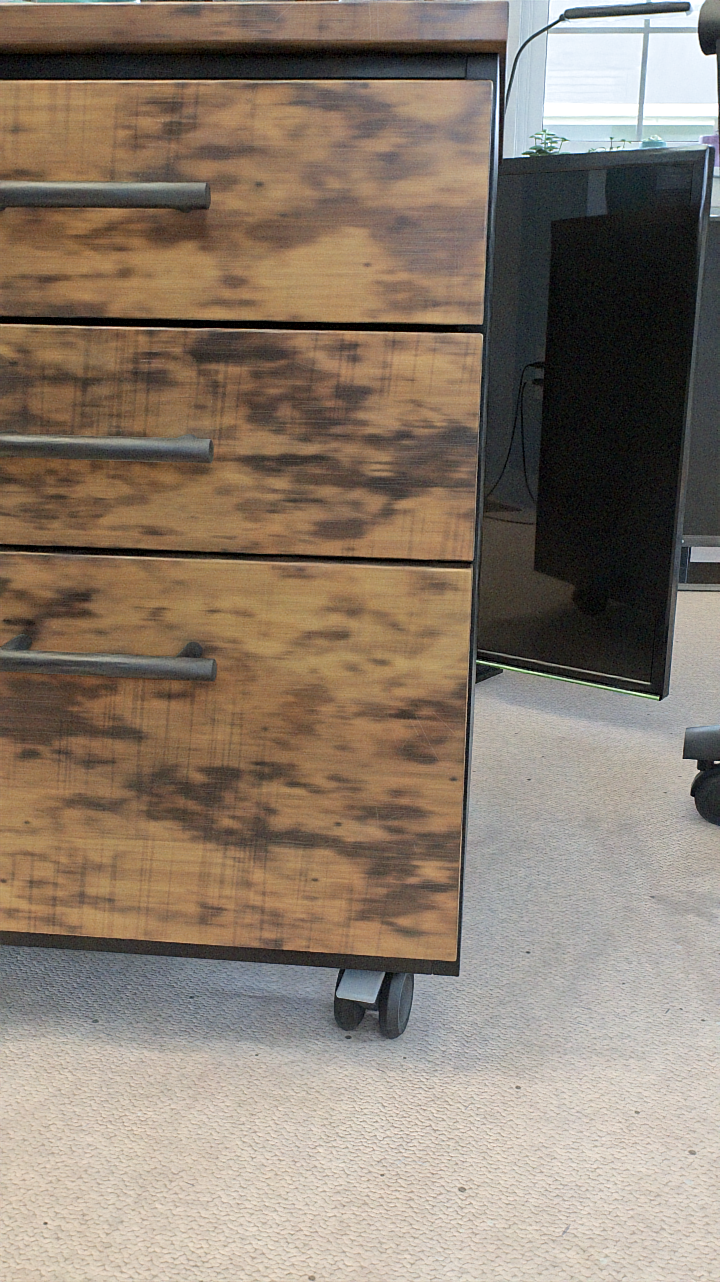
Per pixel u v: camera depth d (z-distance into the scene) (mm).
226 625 668
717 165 3095
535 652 1412
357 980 740
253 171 607
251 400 636
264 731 682
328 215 608
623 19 2901
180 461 606
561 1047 770
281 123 600
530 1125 694
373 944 708
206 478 649
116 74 620
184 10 589
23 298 634
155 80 602
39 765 701
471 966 865
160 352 634
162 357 635
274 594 661
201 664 630
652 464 1283
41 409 648
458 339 617
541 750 1304
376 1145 675
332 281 616
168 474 650
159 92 602
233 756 687
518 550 1399
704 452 2125
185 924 717
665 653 1313
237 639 669
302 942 712
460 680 662
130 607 671
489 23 576
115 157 612
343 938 709
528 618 1408
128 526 660
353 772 682
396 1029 758
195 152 607
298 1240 604
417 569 649
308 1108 706
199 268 621
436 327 1064
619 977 854
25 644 673
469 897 968
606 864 1032
